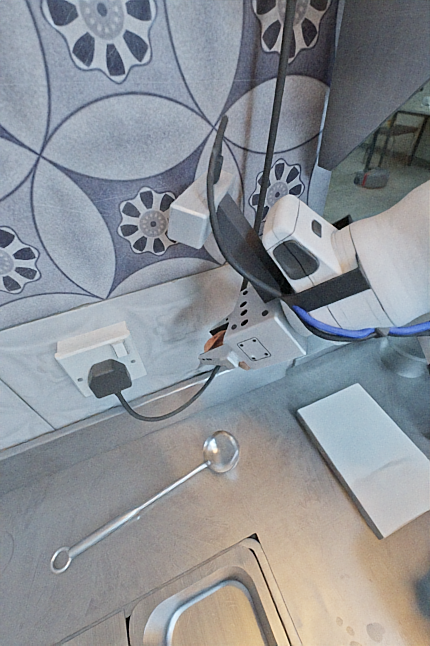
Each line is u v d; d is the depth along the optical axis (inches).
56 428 17.26
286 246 7.45
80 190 9.75
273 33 9.08
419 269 6.76
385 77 8.62
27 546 16.13
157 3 7.67
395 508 15.70
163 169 10.36
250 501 17.05
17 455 16.16
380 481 16.69
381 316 7.63
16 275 10.70
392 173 151.80
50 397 15.41
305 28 9.33
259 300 10.49
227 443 19.23
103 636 13.32
